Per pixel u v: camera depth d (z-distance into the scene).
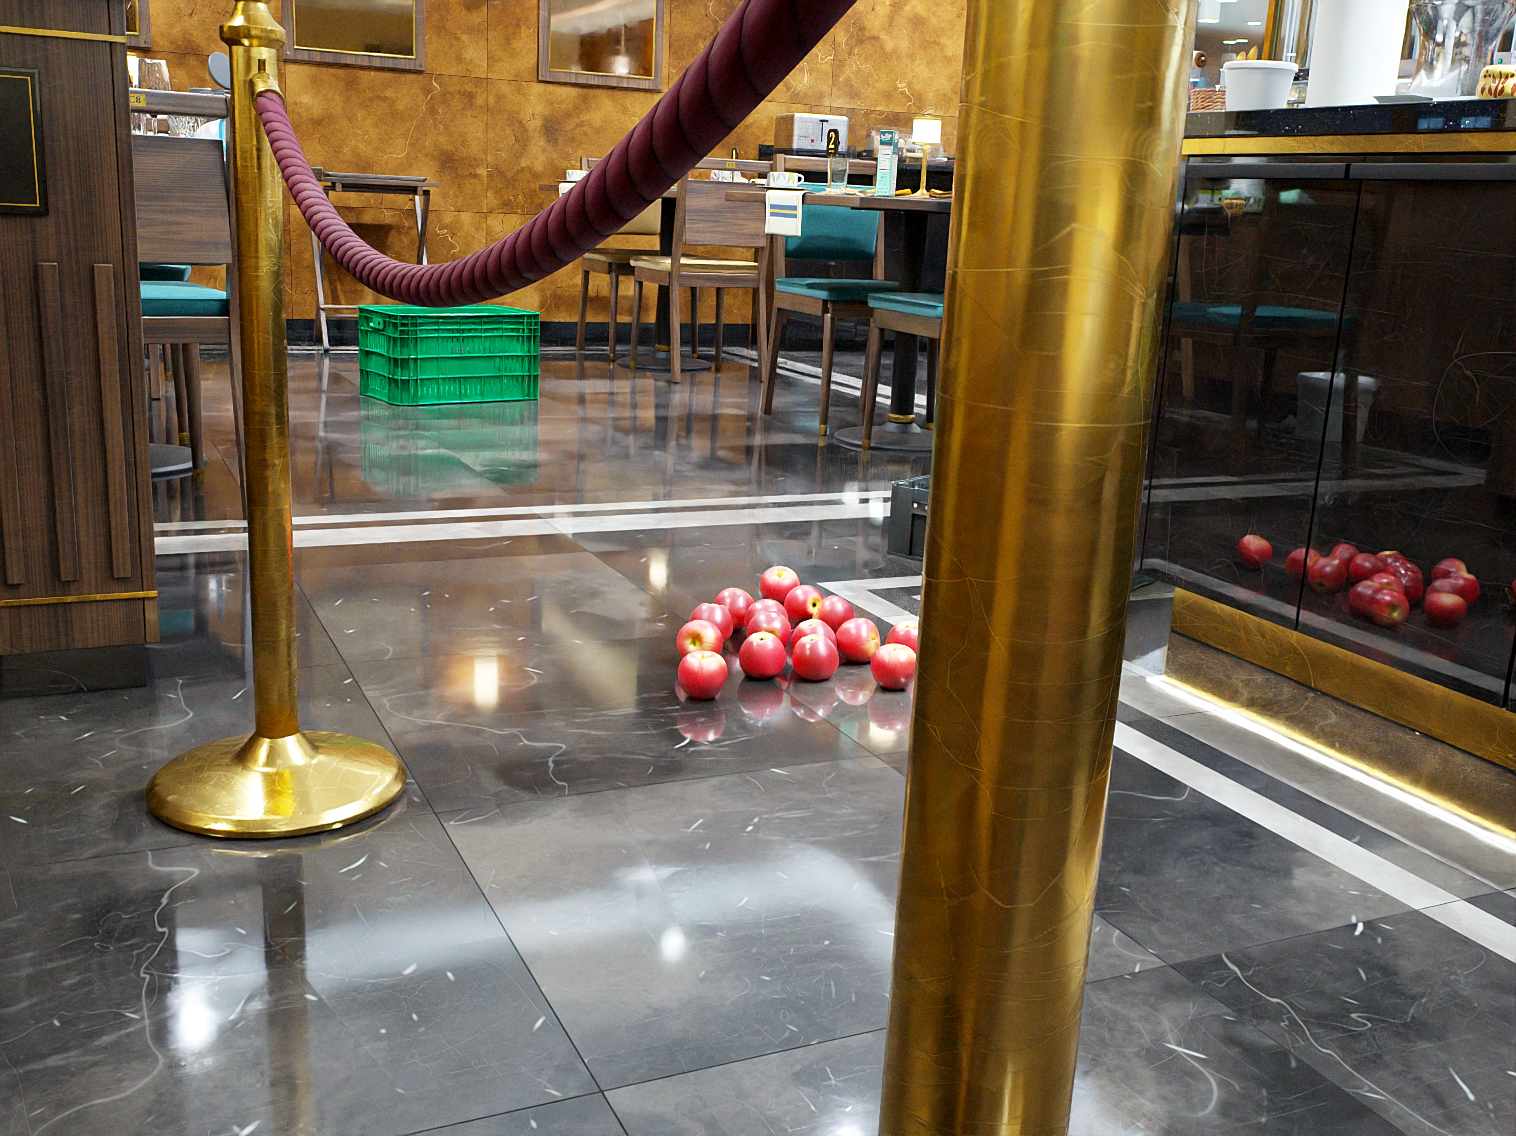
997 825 0.345
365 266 1.023
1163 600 2.883
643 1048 1.282
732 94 0.475
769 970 1.422
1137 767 1.997
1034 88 0.306
